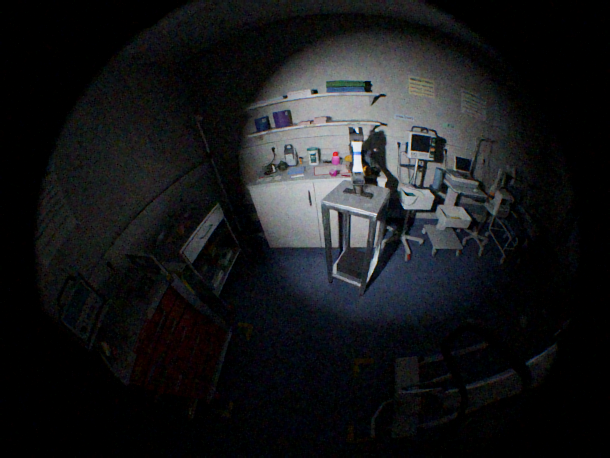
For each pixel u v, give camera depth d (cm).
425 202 133.5
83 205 47.5
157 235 124.2
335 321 143.9
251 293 175.8
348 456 58.3
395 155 161.2
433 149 108.2
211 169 194.6
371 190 114.7
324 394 100.3
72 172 30.8
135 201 97.0
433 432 53.8
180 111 120.7
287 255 208.4
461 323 27.3
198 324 94.2
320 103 135.7
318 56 98.6
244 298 172.1
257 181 155.4
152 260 71.0
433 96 102.3
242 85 123.4
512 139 86.3
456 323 115.1
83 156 36.6
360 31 69.8
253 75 115.6
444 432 48.6
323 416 87.2
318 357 123.0
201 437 66.5
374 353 117.8
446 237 172.2
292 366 119.6
